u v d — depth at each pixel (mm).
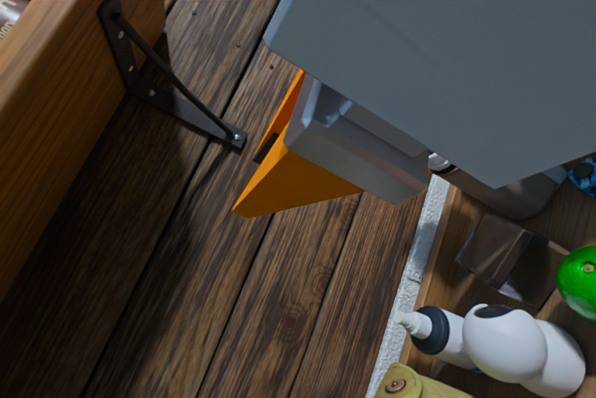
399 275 506
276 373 422
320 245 461
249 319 416
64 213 352
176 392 377
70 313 346
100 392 350
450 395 321
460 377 442
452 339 378
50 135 255
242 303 414
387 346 487
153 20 352
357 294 476
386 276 497
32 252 339
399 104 58
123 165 377
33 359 331
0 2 232
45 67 206
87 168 364
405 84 54
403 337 498
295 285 442
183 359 382
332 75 56
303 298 445
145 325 371
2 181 221
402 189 72
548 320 380
